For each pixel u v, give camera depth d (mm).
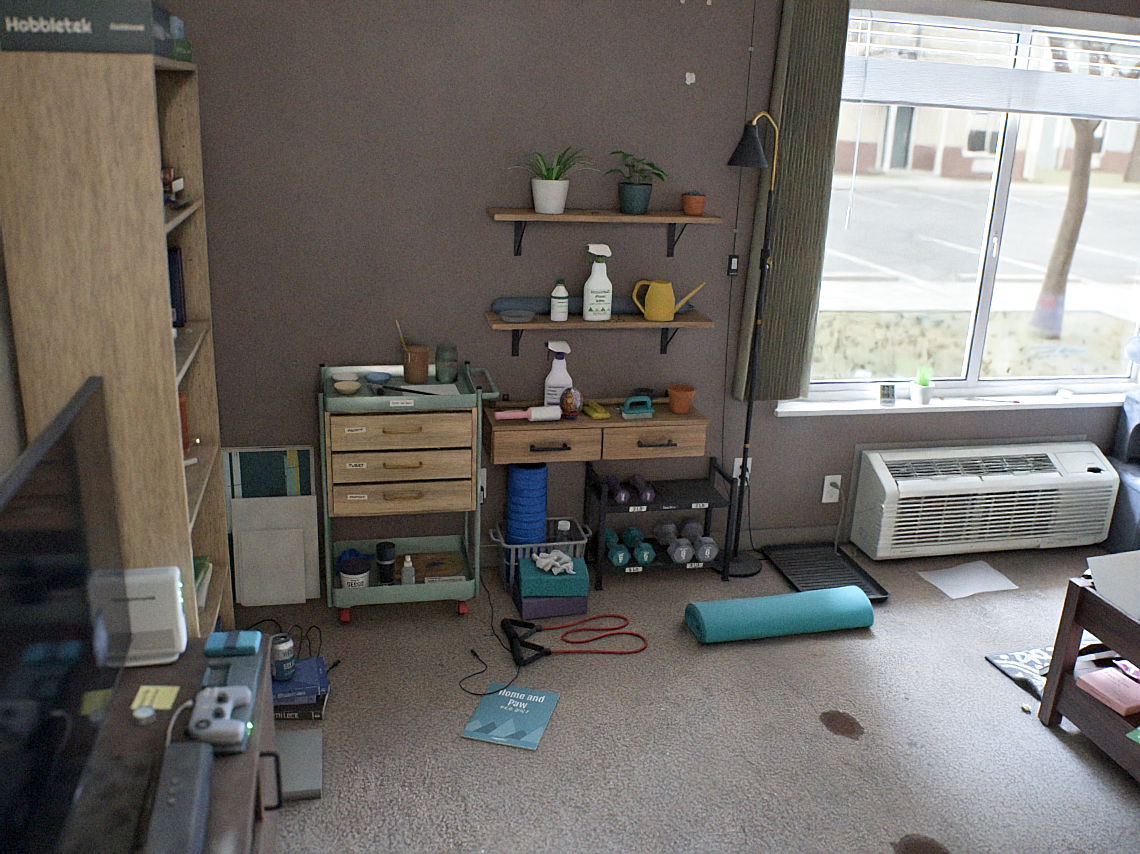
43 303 1864
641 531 3777
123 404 1956
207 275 2480
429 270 3293
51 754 1390
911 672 3077
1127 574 2700
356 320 3292
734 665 3084
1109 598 2673
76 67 1751
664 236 3433
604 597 3479
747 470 3731
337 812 2372
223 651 2060
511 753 2623
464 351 3406
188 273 2469
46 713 1377
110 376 1934
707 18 3231
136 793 1626
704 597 3507
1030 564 3858
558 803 2441
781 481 3843
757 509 3859
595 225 3368
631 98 3260
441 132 3163
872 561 3837
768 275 3499
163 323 1925
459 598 3235
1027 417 4007
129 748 1758
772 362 3605
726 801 2470
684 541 3574
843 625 3284
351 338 3307
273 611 3284
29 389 1907
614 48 3197
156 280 1897
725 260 3509
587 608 3398
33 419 1926
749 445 3606
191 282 2477
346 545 3472
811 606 3287
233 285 3170
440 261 3292
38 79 1742
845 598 3334
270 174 3089
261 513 3311
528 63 3154
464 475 3101
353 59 3036
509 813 2398
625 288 3461
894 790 2528
